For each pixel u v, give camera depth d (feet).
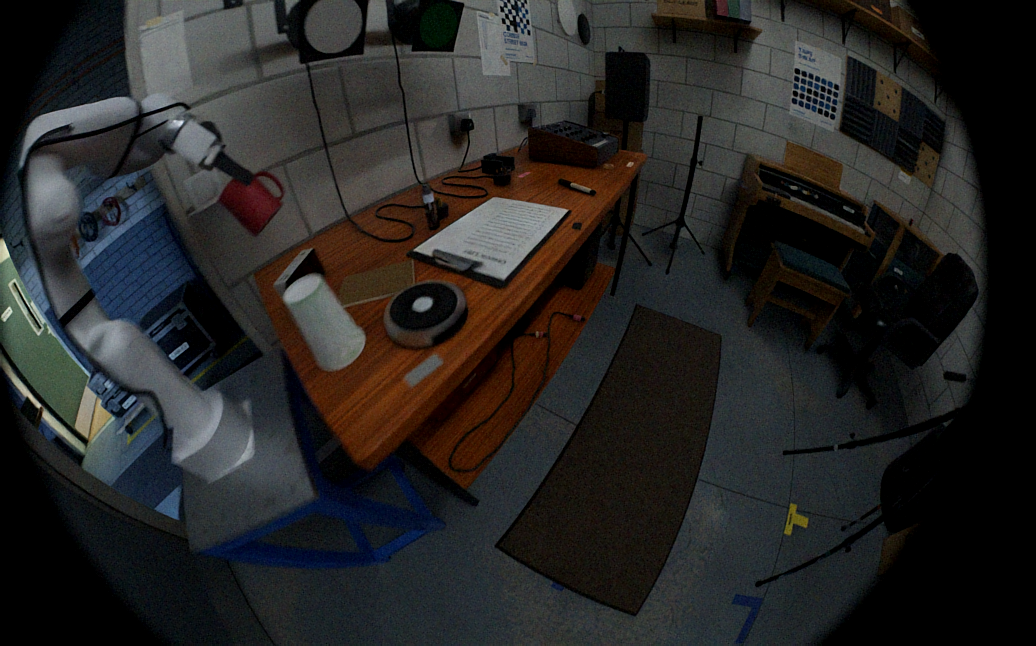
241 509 0.616
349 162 2.227
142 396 0.439
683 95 4.864
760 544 1.158
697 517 1.869
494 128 3.682
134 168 0.523
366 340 1.124
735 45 3.198
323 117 1.853
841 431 1.578
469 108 3.170
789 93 2.911
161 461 2.022
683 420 2.998
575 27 4.337
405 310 1.158
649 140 6.150
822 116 2.510
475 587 1.709
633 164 3.098
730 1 2.141
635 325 4.612
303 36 0.934
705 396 3.190
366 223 2.210
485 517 2.438
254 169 1.545
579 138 3.042
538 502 2.525
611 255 6.533
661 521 1.987
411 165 2.817
